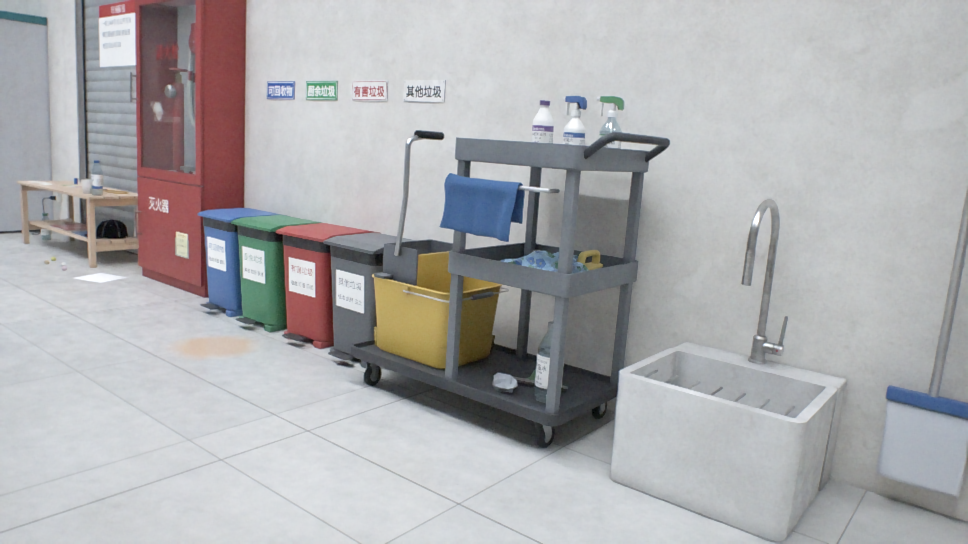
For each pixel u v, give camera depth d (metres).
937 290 1.844
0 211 5.273
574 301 2.566
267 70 3.590
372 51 3.094
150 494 1.719
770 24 2.042
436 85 2.873
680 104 2.240
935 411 1.827
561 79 2.506
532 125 2.362
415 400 2.480
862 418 1.992
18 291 3.601
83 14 4.998
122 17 4.622
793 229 2.061
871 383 1.968
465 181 2.066
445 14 2.811
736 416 1.716
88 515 1.604
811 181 2.016
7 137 5.228
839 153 1.962
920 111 1.827
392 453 2.048
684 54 2.214
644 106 2.318
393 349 2.552
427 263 2.504
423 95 2.924
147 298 3.648
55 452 1.895
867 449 1.991
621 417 1.921
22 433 1.993
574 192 1.928
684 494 1.827
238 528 1.602
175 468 1.861
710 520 1.783
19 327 2.991
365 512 1.713
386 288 2.519
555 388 2.029
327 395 2.469
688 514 1.807
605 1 2.366
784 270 2.089
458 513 1.739
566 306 1.996
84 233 4.563
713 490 1.775
